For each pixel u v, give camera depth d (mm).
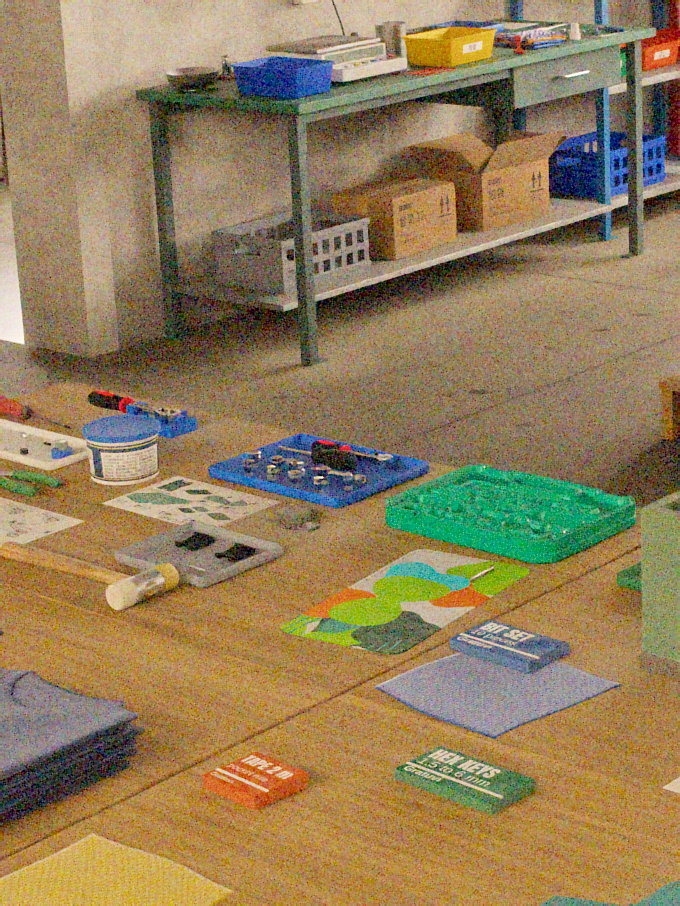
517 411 6325
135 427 3317
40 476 3318
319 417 6365
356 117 7826
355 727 2458
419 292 7711
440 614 2755
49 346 7227
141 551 3016
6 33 6974
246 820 2260
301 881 2134
